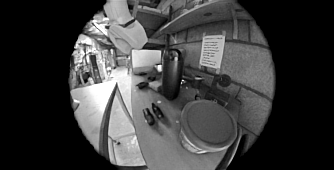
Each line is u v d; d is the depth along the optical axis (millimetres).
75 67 599
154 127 127
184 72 572
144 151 71
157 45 914
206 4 135
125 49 181
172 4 472
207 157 60
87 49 1125
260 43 91
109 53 3773
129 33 123
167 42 684
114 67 4409
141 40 168
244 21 111
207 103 114
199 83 318
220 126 63
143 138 96
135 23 134
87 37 917
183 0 338
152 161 56
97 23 698
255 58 135
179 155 71
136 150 456
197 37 382
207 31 307
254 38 109
